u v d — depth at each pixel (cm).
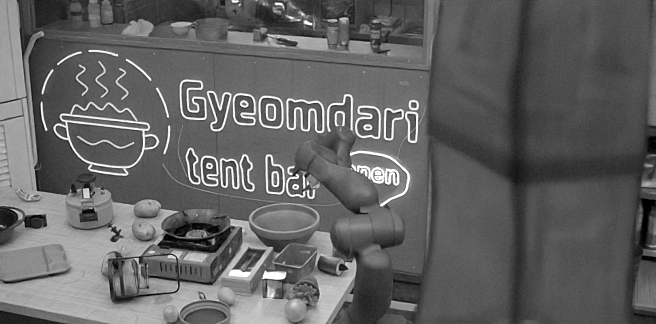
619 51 88.9
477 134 93.7
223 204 480.7
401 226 264.5
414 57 435.4
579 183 92.8
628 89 90.3
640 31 89.3
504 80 87.1
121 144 487.1
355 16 689.1
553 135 89.3
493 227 96.1
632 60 89.2
